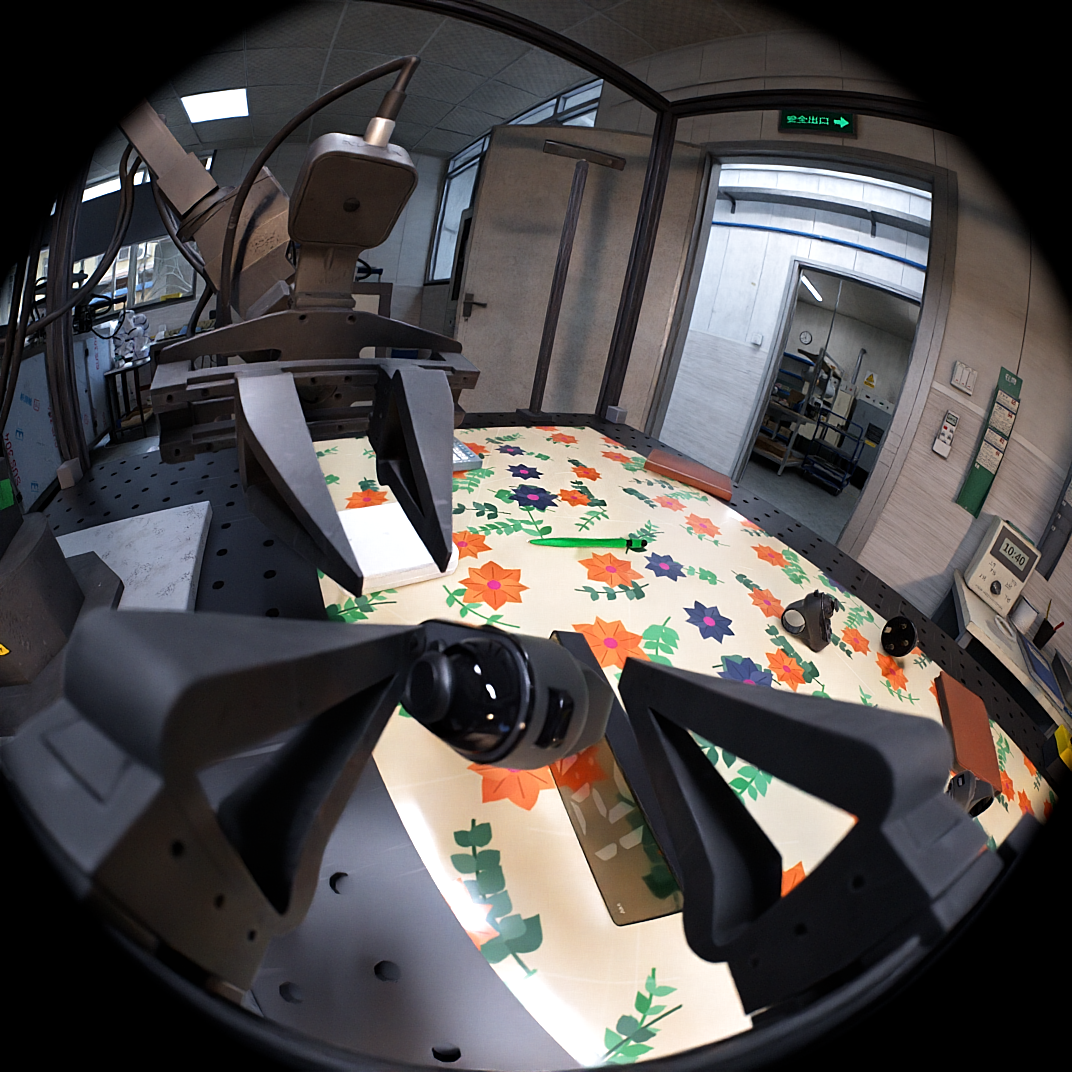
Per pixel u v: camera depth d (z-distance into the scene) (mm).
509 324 1691
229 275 126
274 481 93
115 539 230
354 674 55
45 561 109
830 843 144
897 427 851
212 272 129
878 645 331
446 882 130
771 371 2503
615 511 495
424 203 3215
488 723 65
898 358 4221
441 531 115
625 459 689
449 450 127
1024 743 153
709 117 912
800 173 1578
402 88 70
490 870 139
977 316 468
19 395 577
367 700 68
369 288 1506
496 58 1084
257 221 126
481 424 723
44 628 100
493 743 67
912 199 954
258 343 116
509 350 1756
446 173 3052
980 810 93
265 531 329
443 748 196
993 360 472
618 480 591
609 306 1528
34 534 103
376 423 155
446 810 164
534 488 510
